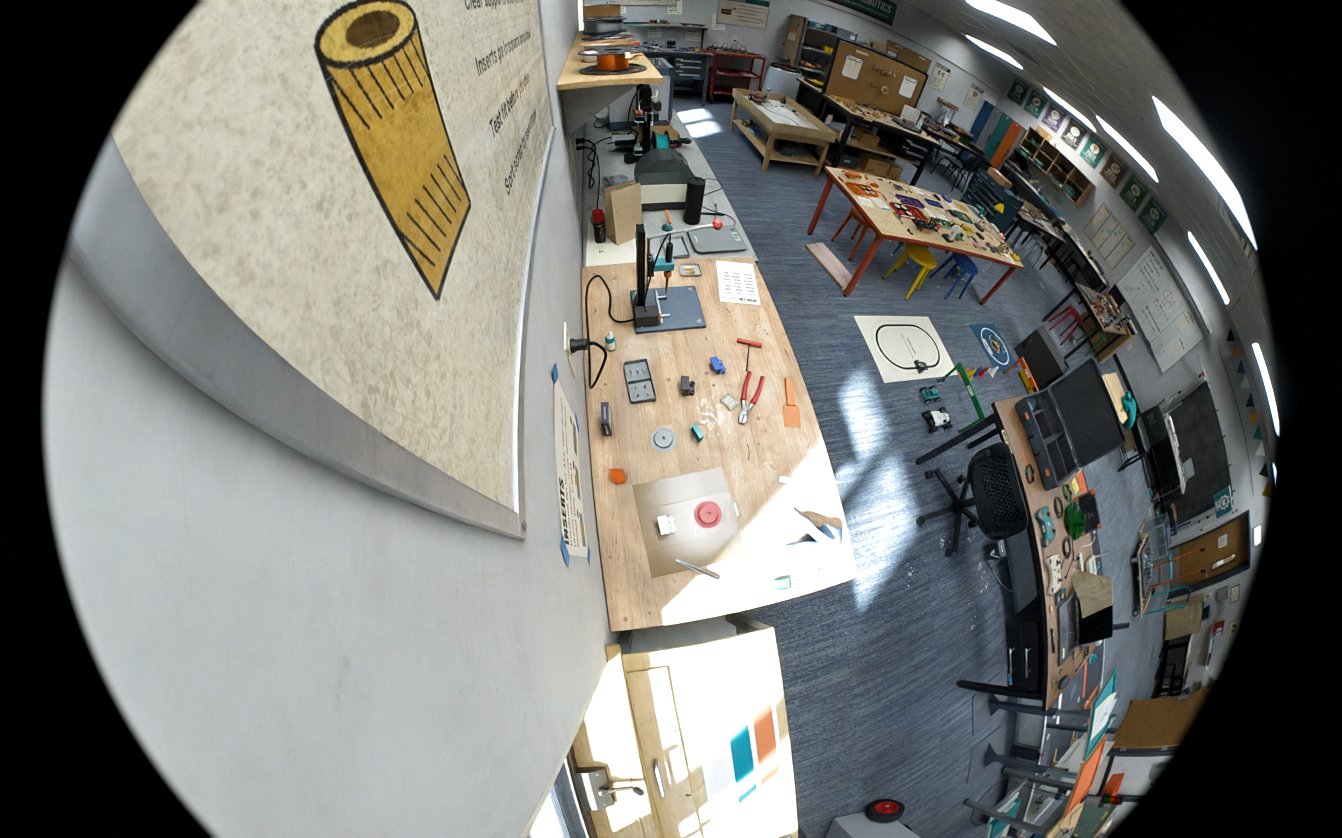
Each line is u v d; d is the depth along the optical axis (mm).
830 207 2937
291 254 63
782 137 2754
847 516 1699
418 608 122
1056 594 776
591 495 850
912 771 989
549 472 444
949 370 2154
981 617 1394
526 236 391
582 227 1389
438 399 169
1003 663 1222
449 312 187
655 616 755
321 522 79
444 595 147
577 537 561
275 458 63
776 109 3039
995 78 2759
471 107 187
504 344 295
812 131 2639
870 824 755
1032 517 951
